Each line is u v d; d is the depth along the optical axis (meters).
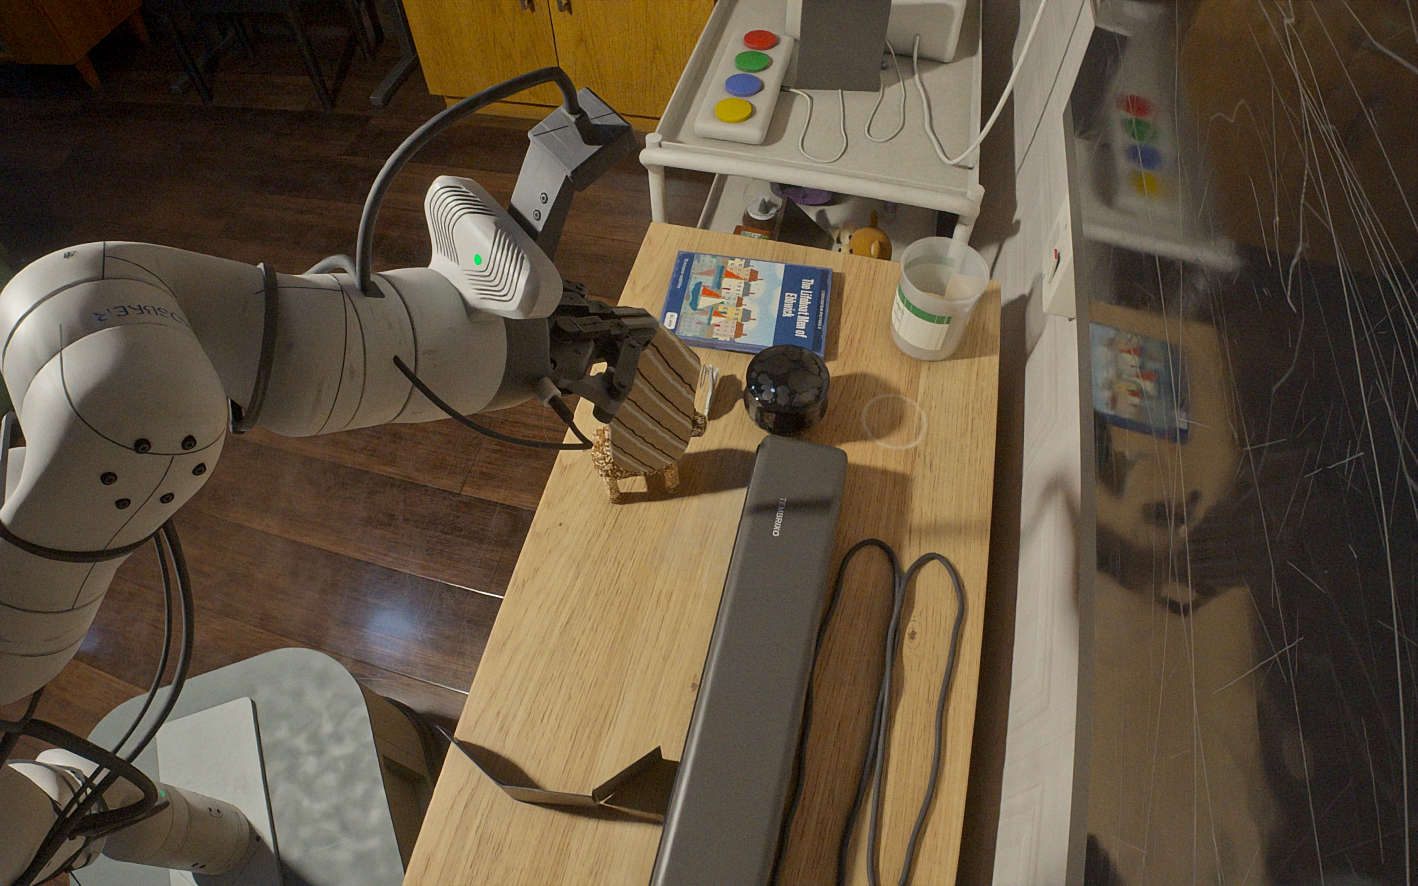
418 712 1.293
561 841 0.639
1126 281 0.283
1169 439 0.223
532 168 0.359
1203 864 0.152
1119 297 0.288
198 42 2.502
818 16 1.170
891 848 0.634
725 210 1.699
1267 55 0.187
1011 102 1.343
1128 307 0.277
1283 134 0.176
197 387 0.248
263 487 1.528
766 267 0.968
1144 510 0.232
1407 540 0.115
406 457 1.565
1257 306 0.181
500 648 0.732
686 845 0.582
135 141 2.192
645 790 0.663
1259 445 0.170
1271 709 0.144
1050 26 1.083
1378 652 0.116
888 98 1.273
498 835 0.641
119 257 0.260
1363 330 0.136
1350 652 0.124
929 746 0.680
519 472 1.545
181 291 0.285
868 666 0.721
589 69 1.901
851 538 0.791
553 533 0.796
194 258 0.287
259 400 0.296
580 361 0.436
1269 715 0.144
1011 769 0.675
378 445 1.581
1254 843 0.137
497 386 0.390
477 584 1.420
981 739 0.796
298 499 1.513
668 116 1.220
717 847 0.581
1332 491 0.139
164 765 0.943
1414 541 0.113
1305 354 0.156
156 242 1.932
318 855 0.902
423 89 2.252
